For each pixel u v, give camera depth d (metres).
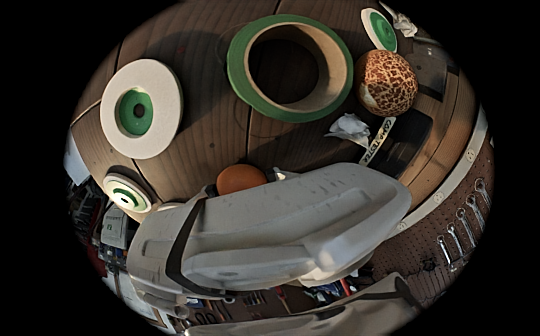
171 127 0.065
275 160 0.153
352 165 0.084
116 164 0.054
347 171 0.079
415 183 0.206
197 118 0.082
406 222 0.204
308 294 0.606
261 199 0.068
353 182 0.066
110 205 0.227
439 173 0.128
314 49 0.057
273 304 0.579
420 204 0.177
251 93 0.058
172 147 0.088
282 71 0.076
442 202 0.109
